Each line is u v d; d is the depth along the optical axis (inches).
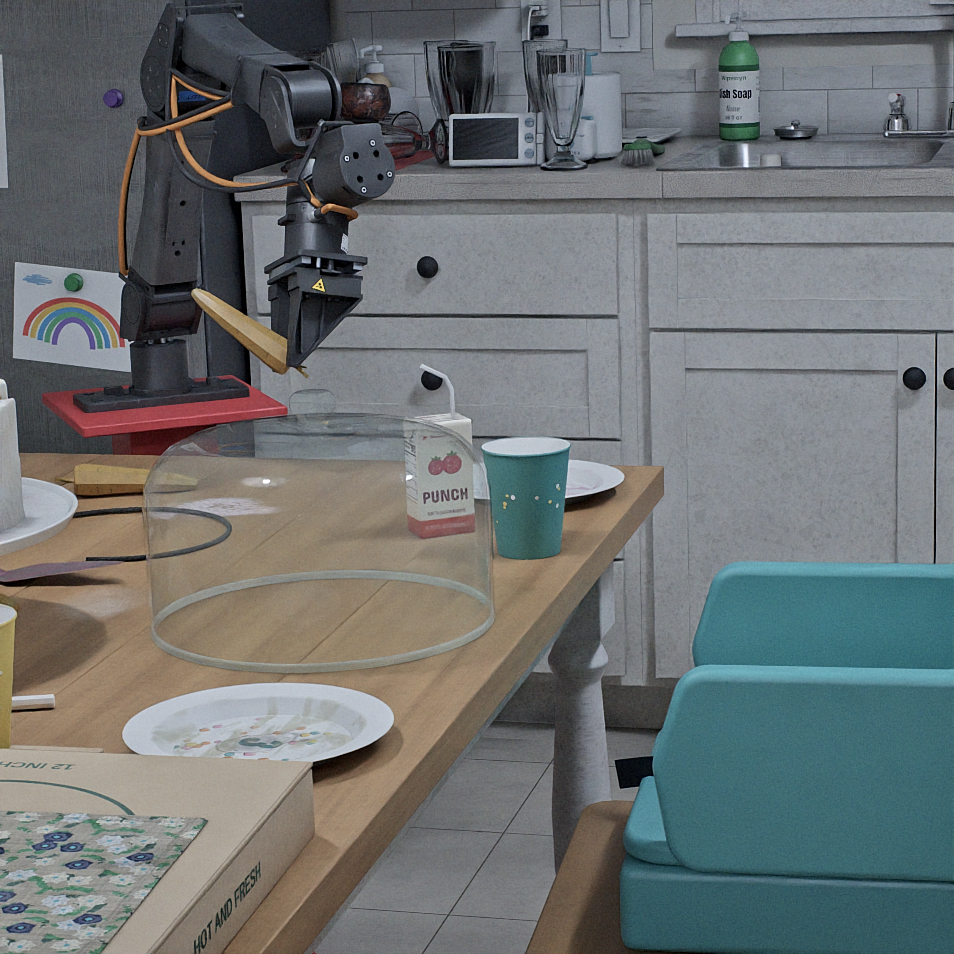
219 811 53.83
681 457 146.85
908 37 161.51
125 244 106.39
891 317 141.85
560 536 82.14
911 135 157.81
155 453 106.93
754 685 74.41
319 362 151.70
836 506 145.44
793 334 143.47
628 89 166.68
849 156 158.00
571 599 79.21
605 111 149.62
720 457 146.56
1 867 50.87
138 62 141.79
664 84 165.98
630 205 145.02
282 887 54.14
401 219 147.96
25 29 143.10
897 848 74.74
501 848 136.32
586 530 85.30
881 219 140.73
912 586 85.66
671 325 145.25
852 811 74.74
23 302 147.02
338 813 58.59
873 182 139.94
